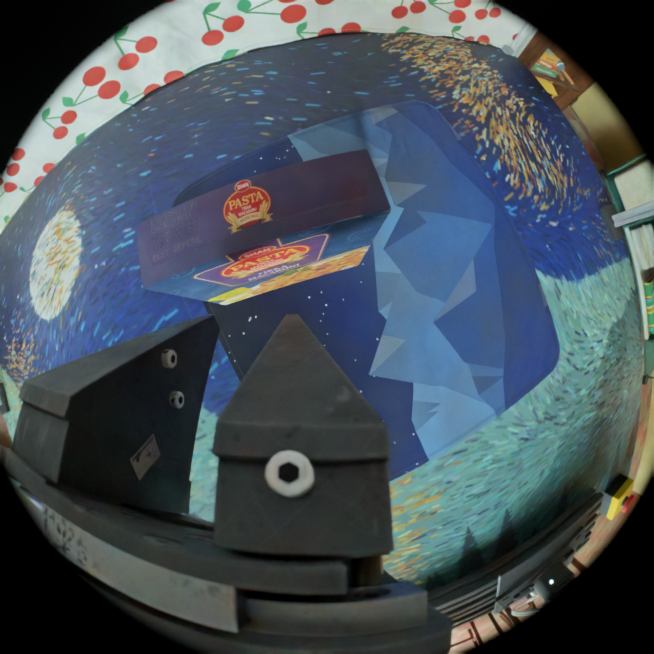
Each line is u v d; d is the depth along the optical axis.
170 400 0.078
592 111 0.909
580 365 0.257
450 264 0.253
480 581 0.223
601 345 0.259
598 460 0.257
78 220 0.245
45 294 0.242
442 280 0.252
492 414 0.252
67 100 0.151
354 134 0.253
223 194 0.119
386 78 0.256
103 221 0.246
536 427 0.254
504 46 0.251
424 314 0.251
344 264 0.227
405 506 0.250
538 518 0.254
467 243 0.254
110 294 0.245
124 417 0.054
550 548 0.207
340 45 0.256
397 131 0.254
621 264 0.262
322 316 0.249
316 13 0.206
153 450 0.064
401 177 0.253
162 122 0.249
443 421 0.251
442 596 0.230
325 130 0.252
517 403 0.254
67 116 0.179
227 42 0.221
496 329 0.253
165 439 0.072
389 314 0.251
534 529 0.253
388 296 0.251
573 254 0.259
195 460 0.245
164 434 0.072
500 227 0.255
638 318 0.263
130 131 0.248
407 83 0.257
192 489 0.245
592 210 0.262
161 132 0.249
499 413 0.252
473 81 0.260
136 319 0.246
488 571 0.235
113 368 0.052
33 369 0.239
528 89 0.264
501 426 0.253
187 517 0.071
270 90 0.253
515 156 0.259
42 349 0.241
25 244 0.241
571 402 0.256
